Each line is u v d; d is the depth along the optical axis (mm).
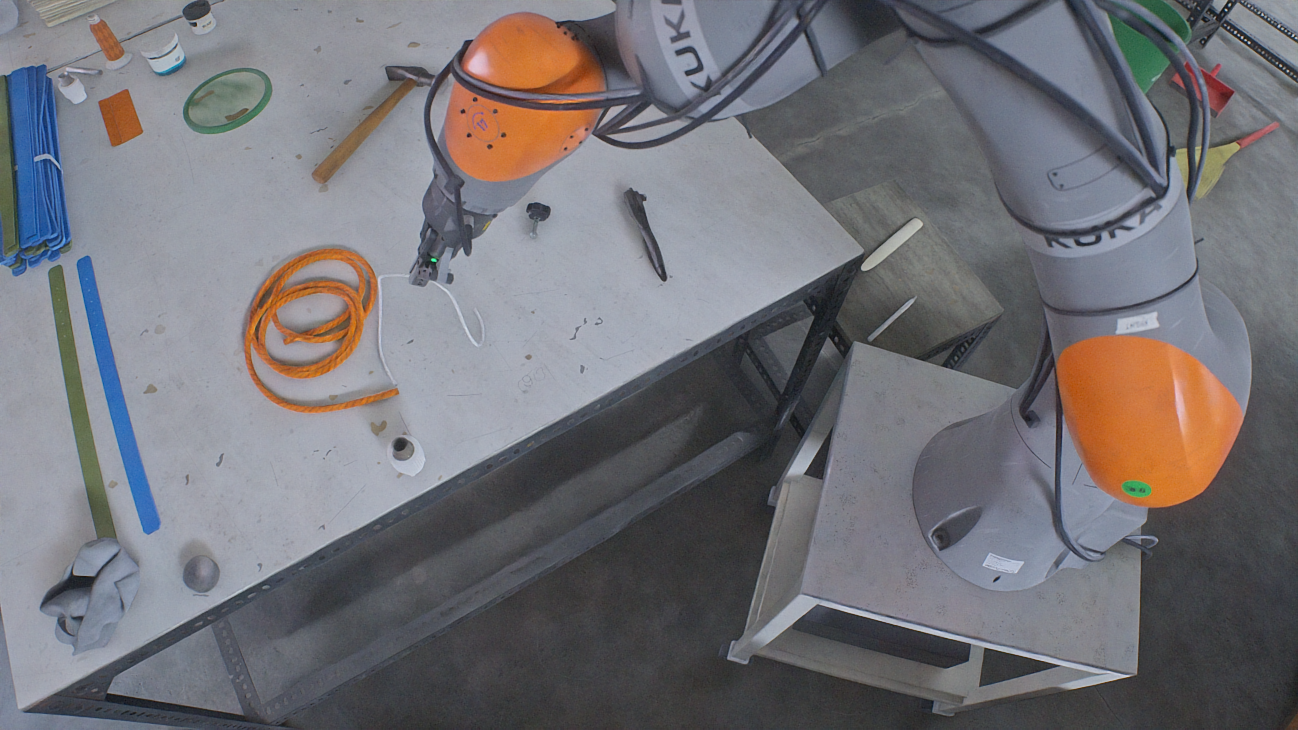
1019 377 1834
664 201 1063
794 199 1079
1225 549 1606
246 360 888
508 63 552
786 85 505
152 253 979
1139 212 444
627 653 1456
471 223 705
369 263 984
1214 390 497
